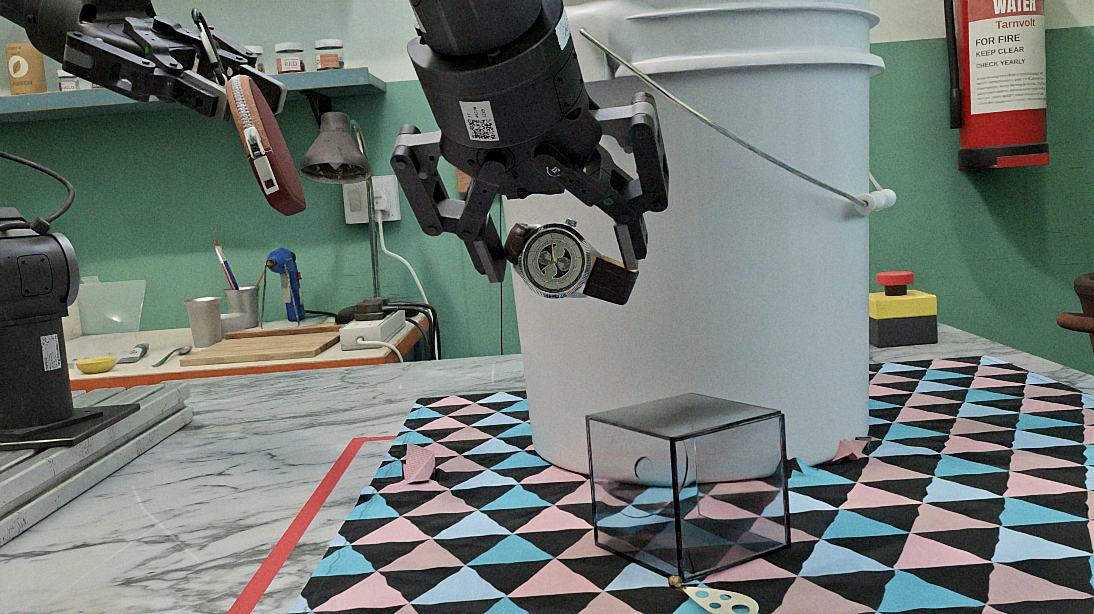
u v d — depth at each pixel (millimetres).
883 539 566
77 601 569
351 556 605
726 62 638
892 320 1147
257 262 2008
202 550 639
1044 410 817
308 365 1459
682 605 500
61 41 696
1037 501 608
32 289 815
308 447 890
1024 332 2009
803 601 493
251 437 946
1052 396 861
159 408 956
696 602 502
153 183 1992
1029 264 1993
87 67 657
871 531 580
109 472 842
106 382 1465
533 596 525
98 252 2009
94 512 742
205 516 711
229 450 901
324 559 603
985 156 1822
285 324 1886
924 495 634
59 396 829
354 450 865
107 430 844
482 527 639
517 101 465
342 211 1995
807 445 702
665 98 653
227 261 2008
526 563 572
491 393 1060
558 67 469
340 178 1799
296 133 1979
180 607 549
